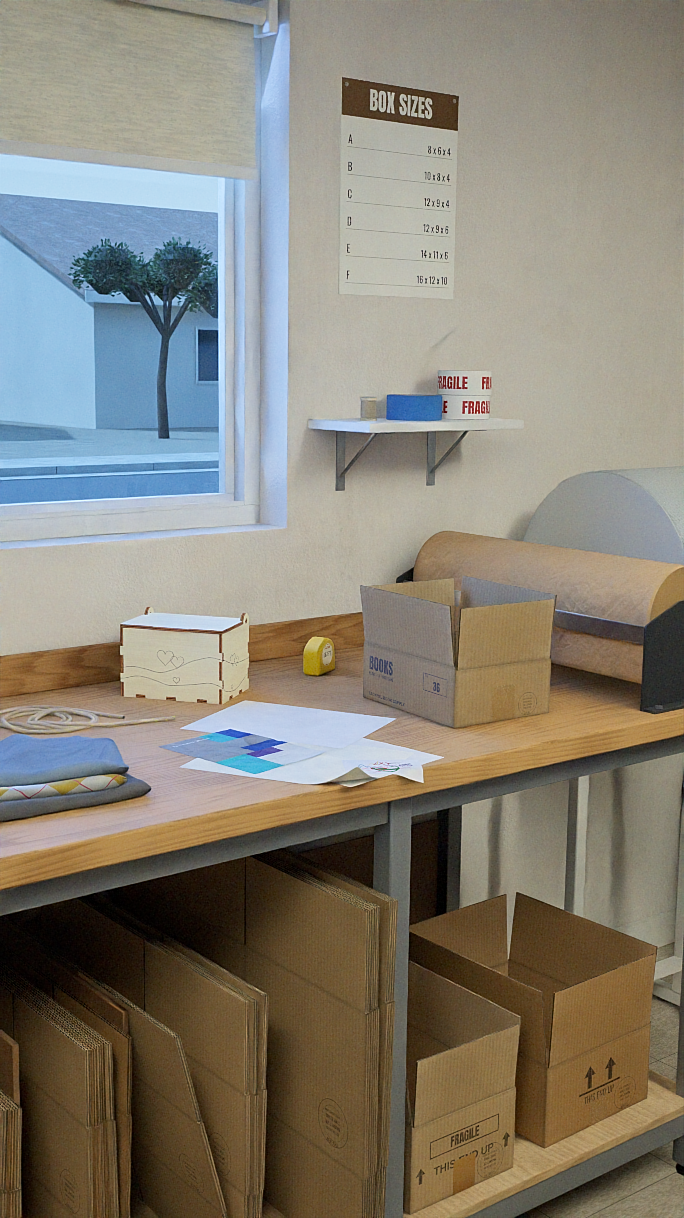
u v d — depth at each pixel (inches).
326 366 111.96
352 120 110.07
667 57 130.41
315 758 83.74
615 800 140.73
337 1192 85.69
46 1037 83.04
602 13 124.70
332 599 115.58
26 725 89.12
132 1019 81.79
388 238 113.77
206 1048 84.60
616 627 98.15
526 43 119.88
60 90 97.83
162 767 81.68
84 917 95.37
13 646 99.02
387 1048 83.70
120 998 82.45
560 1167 96.82
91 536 104.93
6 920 93.61
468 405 114.09
